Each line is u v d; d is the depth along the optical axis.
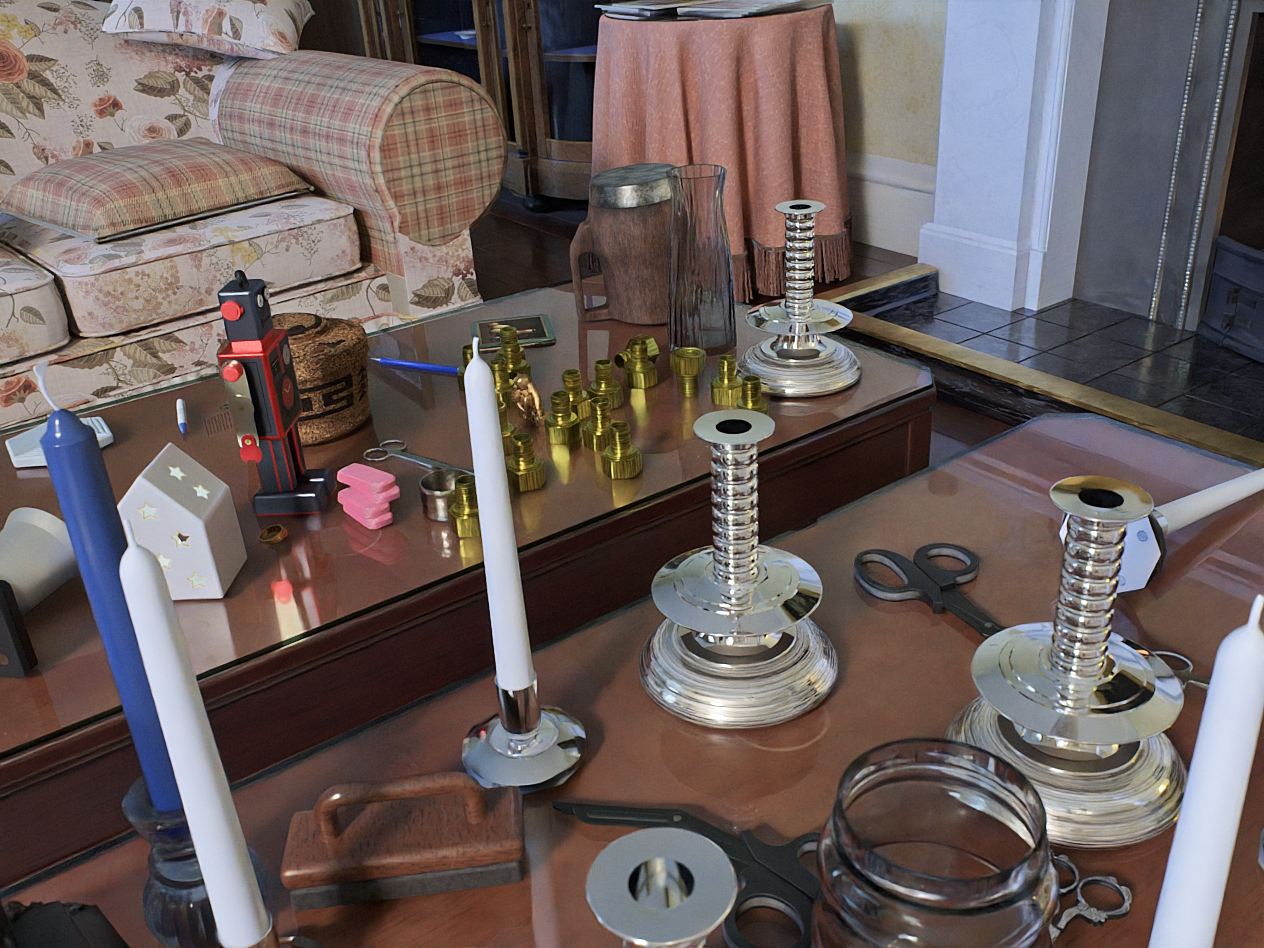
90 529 0.506
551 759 0.702
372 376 1.343
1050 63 2.438
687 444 1.132
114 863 0.673
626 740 0.744
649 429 1.168
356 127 2.059
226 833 0.506
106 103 2.378
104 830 0.834
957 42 2.558
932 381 1.239
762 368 1.218
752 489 0.719
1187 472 1.022
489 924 0.617
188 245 1.957
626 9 2.789
